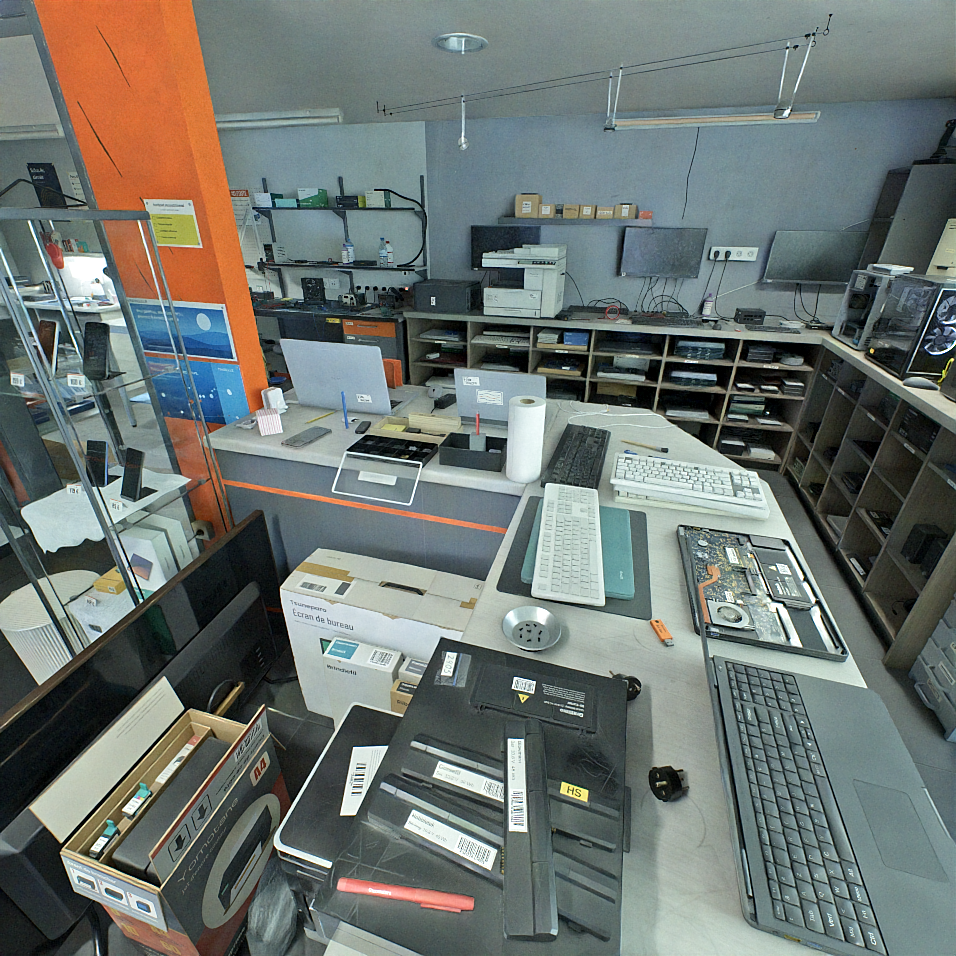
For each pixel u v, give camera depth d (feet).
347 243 12.998
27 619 5.393
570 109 10.221
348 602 4.583
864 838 1.846
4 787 3.096
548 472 4.473
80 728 3.552
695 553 3.453
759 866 1.763
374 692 4.578
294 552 5.870
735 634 2.782
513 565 3.367
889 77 7.784
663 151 10.512
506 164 11.477
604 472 4.652
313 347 5.596
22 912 3.298
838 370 9.181
